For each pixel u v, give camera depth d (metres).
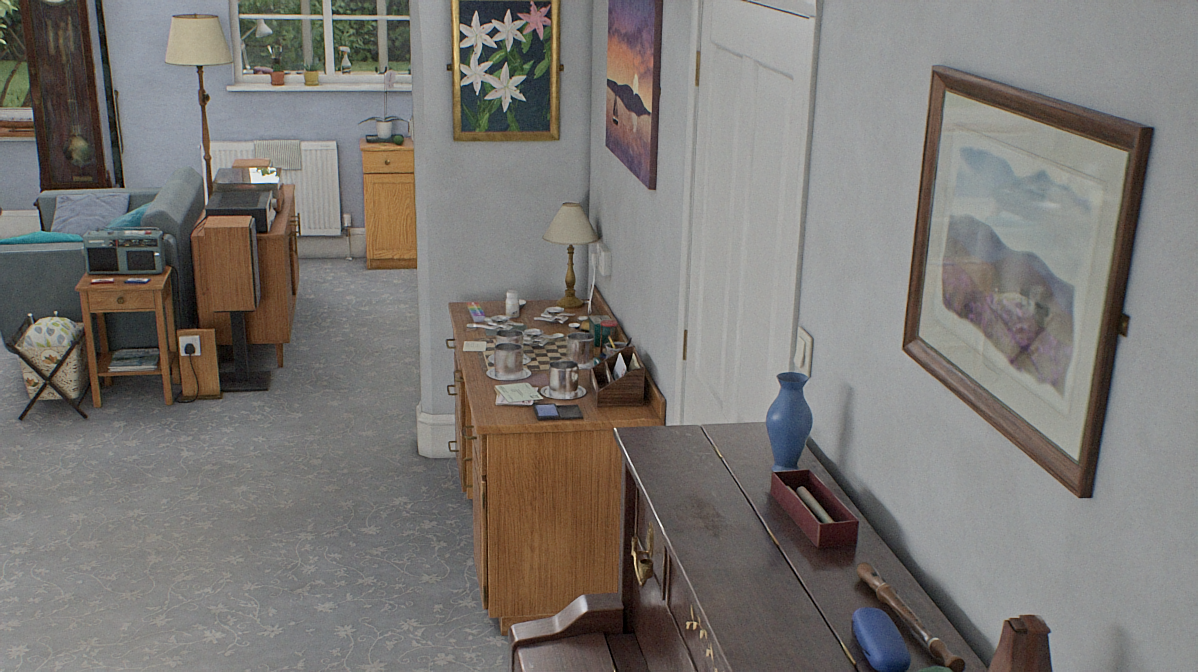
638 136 4.420
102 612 4.599
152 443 6.008
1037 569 1.895
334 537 5.171
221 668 4.284
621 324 5.009
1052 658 1.863
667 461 2.702
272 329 6.847
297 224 7.247
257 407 6.453
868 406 2.521
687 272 3.908
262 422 6.273
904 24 2.279
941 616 2.136
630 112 4.537
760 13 3.106
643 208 4.516
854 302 2.571
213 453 5.916
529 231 5.637
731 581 2.231
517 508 4.345
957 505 2.149
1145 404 1.611
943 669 1.948
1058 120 1.774
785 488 2.483
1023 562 1.935
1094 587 1.744
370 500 5.493
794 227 2.872
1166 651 1.589
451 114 5.412
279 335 6.865
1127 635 1.671
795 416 2.586
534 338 4.961
